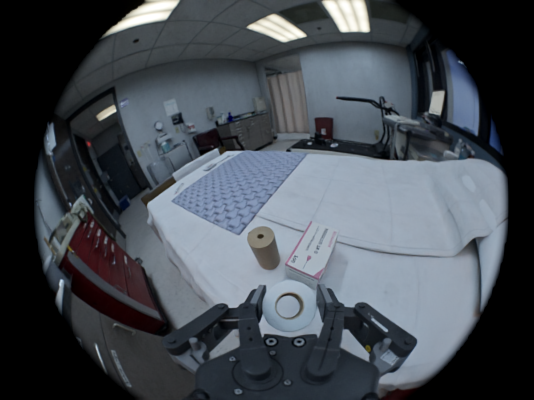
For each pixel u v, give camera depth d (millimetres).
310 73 2266
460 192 156
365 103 2068
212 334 61
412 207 302
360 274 252
